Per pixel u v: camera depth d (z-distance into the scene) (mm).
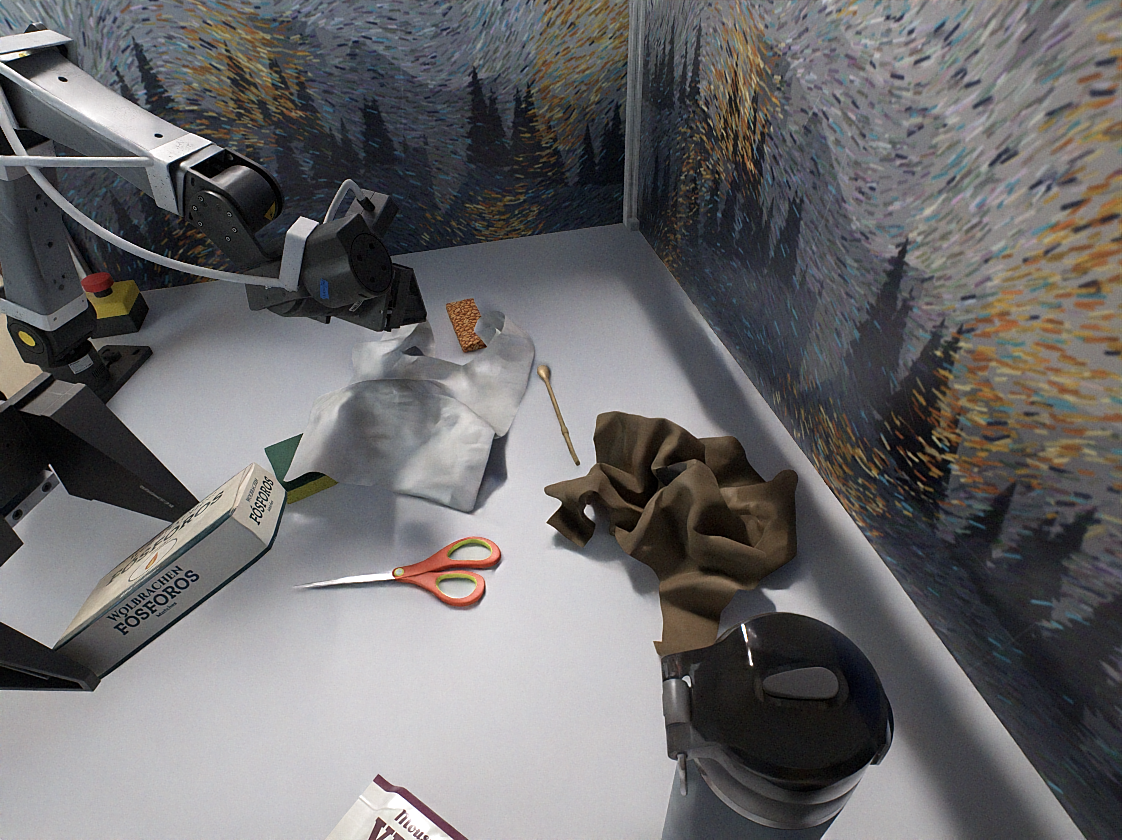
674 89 899
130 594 286
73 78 562
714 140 808
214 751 511
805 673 277
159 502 344
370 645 575
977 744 492
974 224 446
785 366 736
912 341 526
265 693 545
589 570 625
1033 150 393
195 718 532
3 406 312
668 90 920
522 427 781
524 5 926
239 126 945
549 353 891
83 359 817
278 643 580
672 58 887
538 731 513
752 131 714
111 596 300
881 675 535
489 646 570
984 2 407
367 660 564
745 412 785
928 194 481
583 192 1129
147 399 852
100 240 1003
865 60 521
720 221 832
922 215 491
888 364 561
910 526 570
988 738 495
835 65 558
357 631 586
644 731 510
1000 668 494
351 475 729
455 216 1106
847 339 612
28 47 537
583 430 773
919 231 497
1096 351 376
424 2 897
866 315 578
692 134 868
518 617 590
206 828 470
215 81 902
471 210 1105
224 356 918
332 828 467
